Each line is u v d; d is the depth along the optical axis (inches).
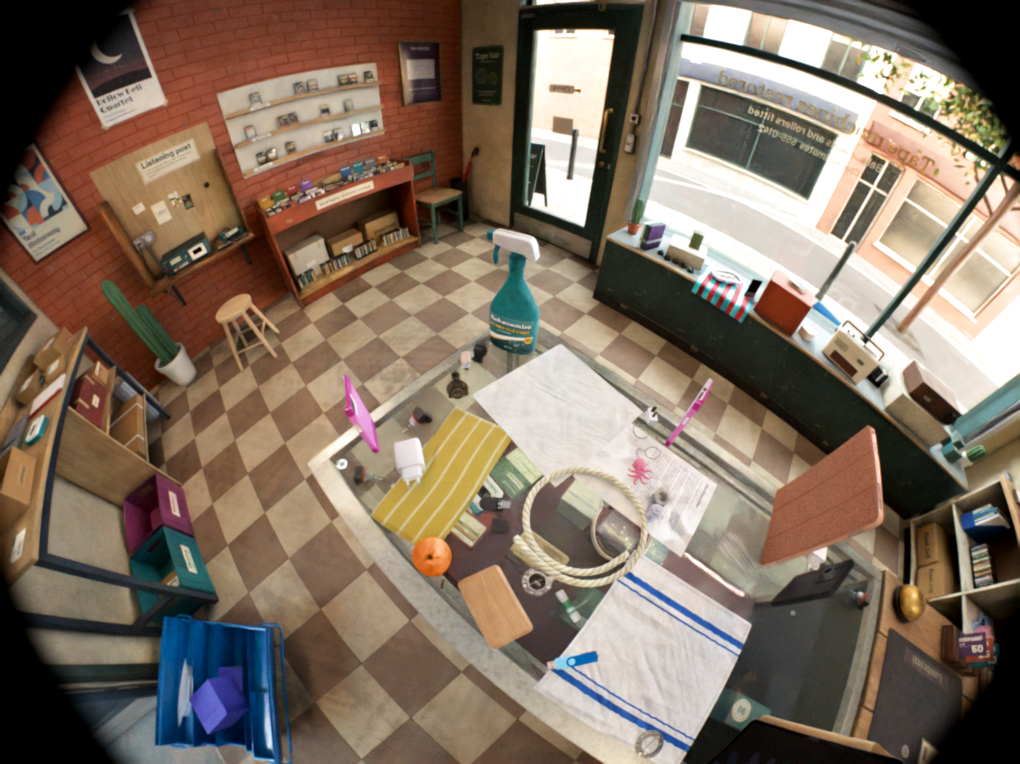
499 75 80.28
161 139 36.75
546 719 11.97
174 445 55.49
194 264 55.17
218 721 19.42
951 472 36.54
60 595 14.95
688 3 39.15
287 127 59.45
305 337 81.36
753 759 7.72
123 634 20.91
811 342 59.75
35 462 15.35
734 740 9.77
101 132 24.95
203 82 36.38
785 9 26.02
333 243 93.05
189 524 44.19
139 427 43.55
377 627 41.06
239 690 25.67
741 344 70.50
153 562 34.84
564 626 29.01
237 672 27.76
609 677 13.26
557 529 36.81
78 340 30.58
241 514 48.96
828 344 55.75
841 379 53.21
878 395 50.50
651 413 23.96
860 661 11.35
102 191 31.50
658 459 22.27
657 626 15.04
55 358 25.71
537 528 36.81
